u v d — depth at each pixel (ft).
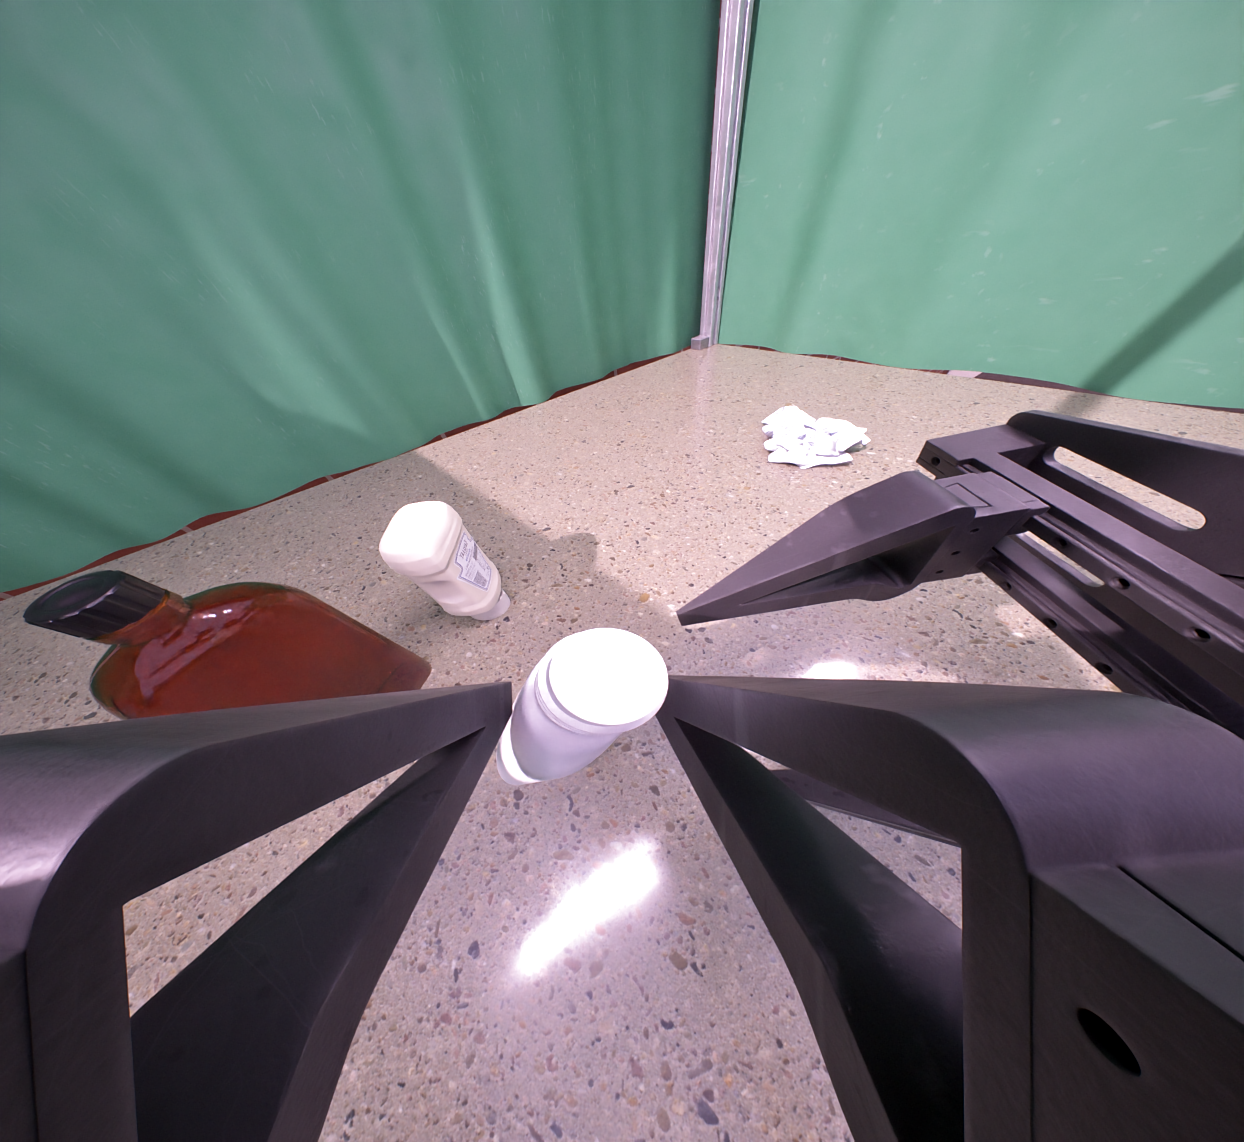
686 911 0.666
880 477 1.501
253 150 1.238
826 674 0.947
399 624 1.213
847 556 0.325
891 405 1.919
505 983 0.627
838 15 1.588
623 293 2.407
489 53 1.421
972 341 2.004
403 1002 0.623
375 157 1.396
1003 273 1.759
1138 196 1.432
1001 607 1.030
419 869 0.167
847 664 0.960
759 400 2.122
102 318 1.276
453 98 1.401
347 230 1.491
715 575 1.222
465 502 1.687
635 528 1.433
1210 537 0.266
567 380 2.546
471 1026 0.597
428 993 0.628
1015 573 0.354
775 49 1.736
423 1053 0.583
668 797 0.793
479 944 0.663
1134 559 0.261
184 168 1.171
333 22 1.185
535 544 1.428
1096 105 1.343
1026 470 0.334
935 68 1.510
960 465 0.369
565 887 0.706
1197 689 0.258
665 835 0.747
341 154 1.355
